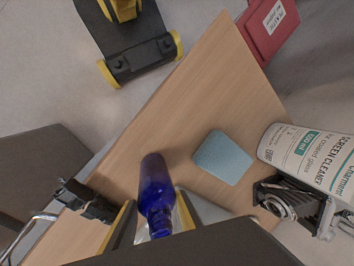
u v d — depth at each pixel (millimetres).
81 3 602
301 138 161
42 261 155
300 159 155
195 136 171
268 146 195
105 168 146
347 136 131
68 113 847
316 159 141
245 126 193
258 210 275
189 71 144
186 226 70
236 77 164
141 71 762
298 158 157
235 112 180
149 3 681
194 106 158
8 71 706
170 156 168
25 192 462
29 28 684
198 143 176
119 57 674
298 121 448
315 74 508
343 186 120
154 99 141
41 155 596
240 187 232
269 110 199
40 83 761
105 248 53
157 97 141
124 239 63
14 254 1002
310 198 203
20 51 699
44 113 808
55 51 742
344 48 480
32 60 723
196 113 162
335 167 127
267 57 664
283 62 704
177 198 103
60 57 756
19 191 449
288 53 718
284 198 207
